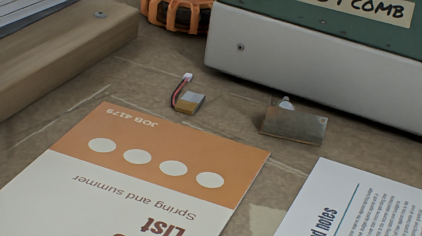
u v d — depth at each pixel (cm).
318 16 69.4
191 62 78.6
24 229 51.9
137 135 64.4
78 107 67.4
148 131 65.2
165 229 54.1
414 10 65.9
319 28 69.8
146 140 63.9
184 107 69.4
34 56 67.3
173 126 66.5
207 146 64.5
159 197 57.3
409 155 68.7
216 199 58.1
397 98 69.4
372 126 72.4
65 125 64.6
